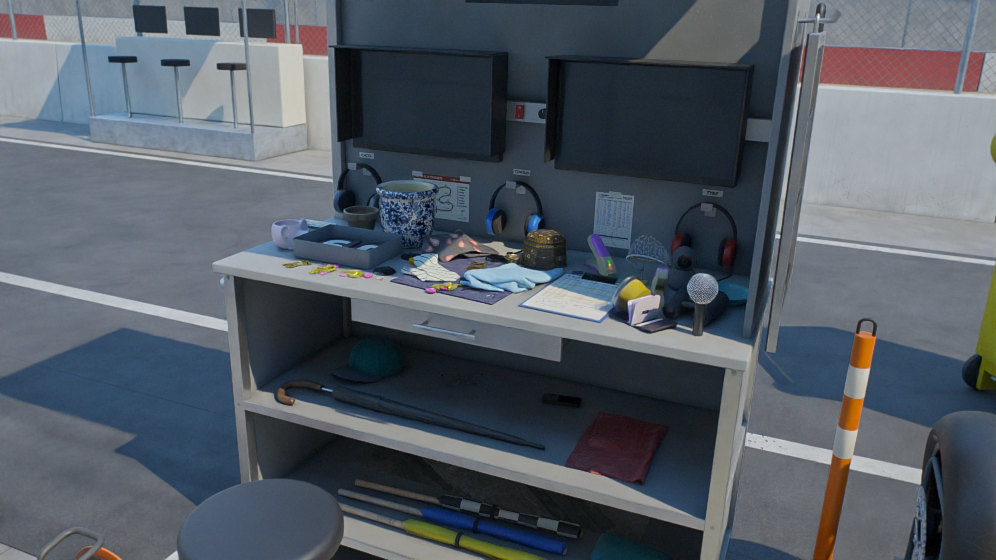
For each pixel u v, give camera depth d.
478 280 2.140
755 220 2.273
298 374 2.649
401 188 2.554
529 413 2.436
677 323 1.914
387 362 2.629
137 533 2.677
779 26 2.104
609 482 2.088
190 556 1.499
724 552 2.436
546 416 2.420
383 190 2.410
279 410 2.402
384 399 2.405
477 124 2.449
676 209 2.355
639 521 2.572
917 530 2.068
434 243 2.389
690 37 2.201
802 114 1.634
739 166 2.158
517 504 2.642
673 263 2.167
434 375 2.671
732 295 2.142
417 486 2.727
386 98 2.549
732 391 1.813
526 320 1.942
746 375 2.249
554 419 2.404
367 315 2.183
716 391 2.468
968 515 1.739
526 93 2.437
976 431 1.866
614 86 2.247
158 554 2.578
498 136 2.412
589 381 2.636
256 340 2.493
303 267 2.283
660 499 2.021
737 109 2.133
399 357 2.676
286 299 2.605
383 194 2.407
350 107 2.612
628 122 2.261
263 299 2.494
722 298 1.991
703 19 2.174
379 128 2.591
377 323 2.177
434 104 2.487
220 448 3.204
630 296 1.937
